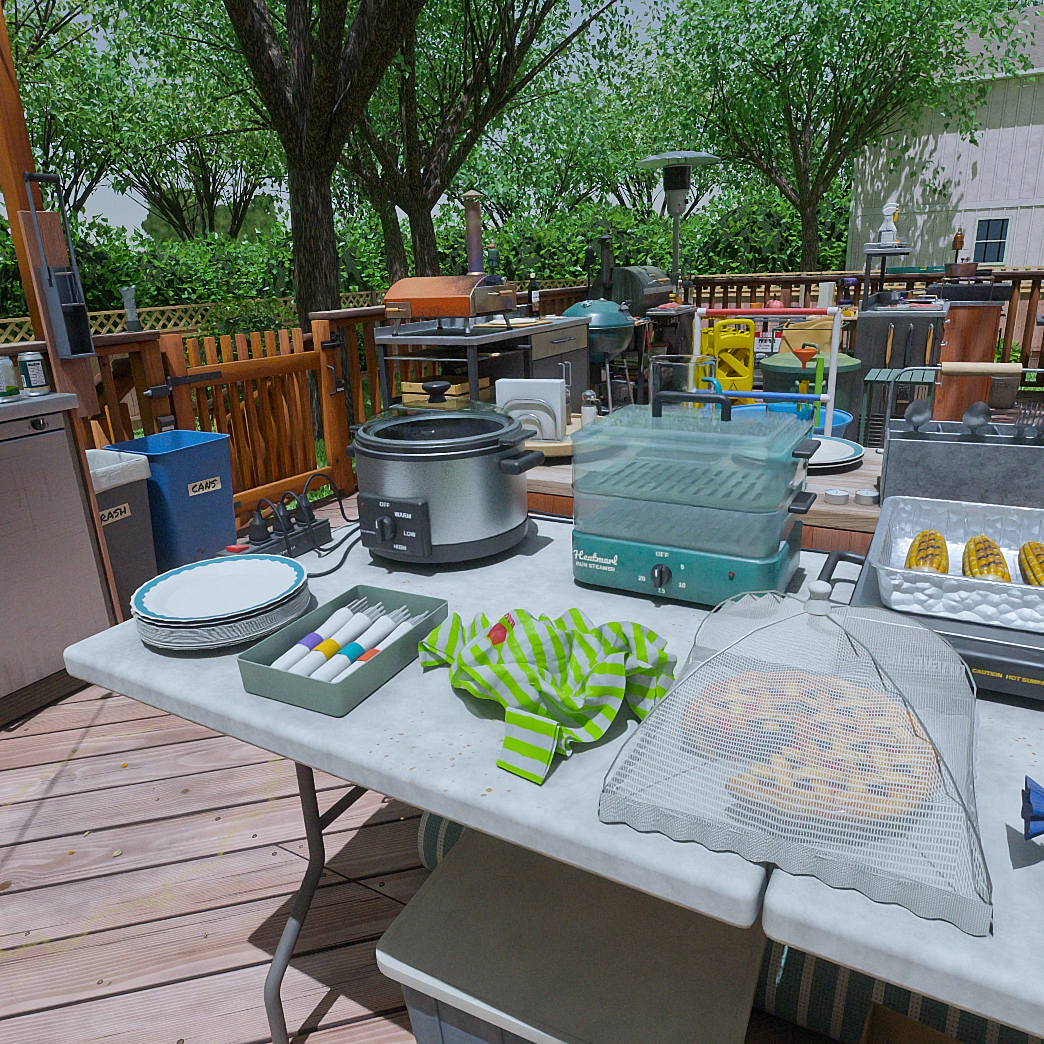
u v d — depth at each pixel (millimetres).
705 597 1026
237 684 899
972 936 526
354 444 1233
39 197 2713
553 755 745
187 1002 1320
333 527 3788
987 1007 504
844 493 1271
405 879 1575
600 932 1085
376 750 764
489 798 690
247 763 1975
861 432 3732
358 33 7820
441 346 4438
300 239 8148
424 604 1016
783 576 1027
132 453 2849
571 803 677
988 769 696
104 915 1511
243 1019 1287
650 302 6370
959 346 4939
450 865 1221
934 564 889
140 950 1428
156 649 993
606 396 6111
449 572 1206
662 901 1134
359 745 773
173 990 1344
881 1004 1130
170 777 1933
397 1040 1242
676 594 1046
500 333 3861
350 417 8739
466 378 4117
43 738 2117
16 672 2170
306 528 1312
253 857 1651
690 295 14967
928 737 556
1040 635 809
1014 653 783
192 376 3347
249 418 3702
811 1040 1211
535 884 1176
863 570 995
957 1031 1084
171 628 954
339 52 7138
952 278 4848
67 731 2147
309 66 7694
